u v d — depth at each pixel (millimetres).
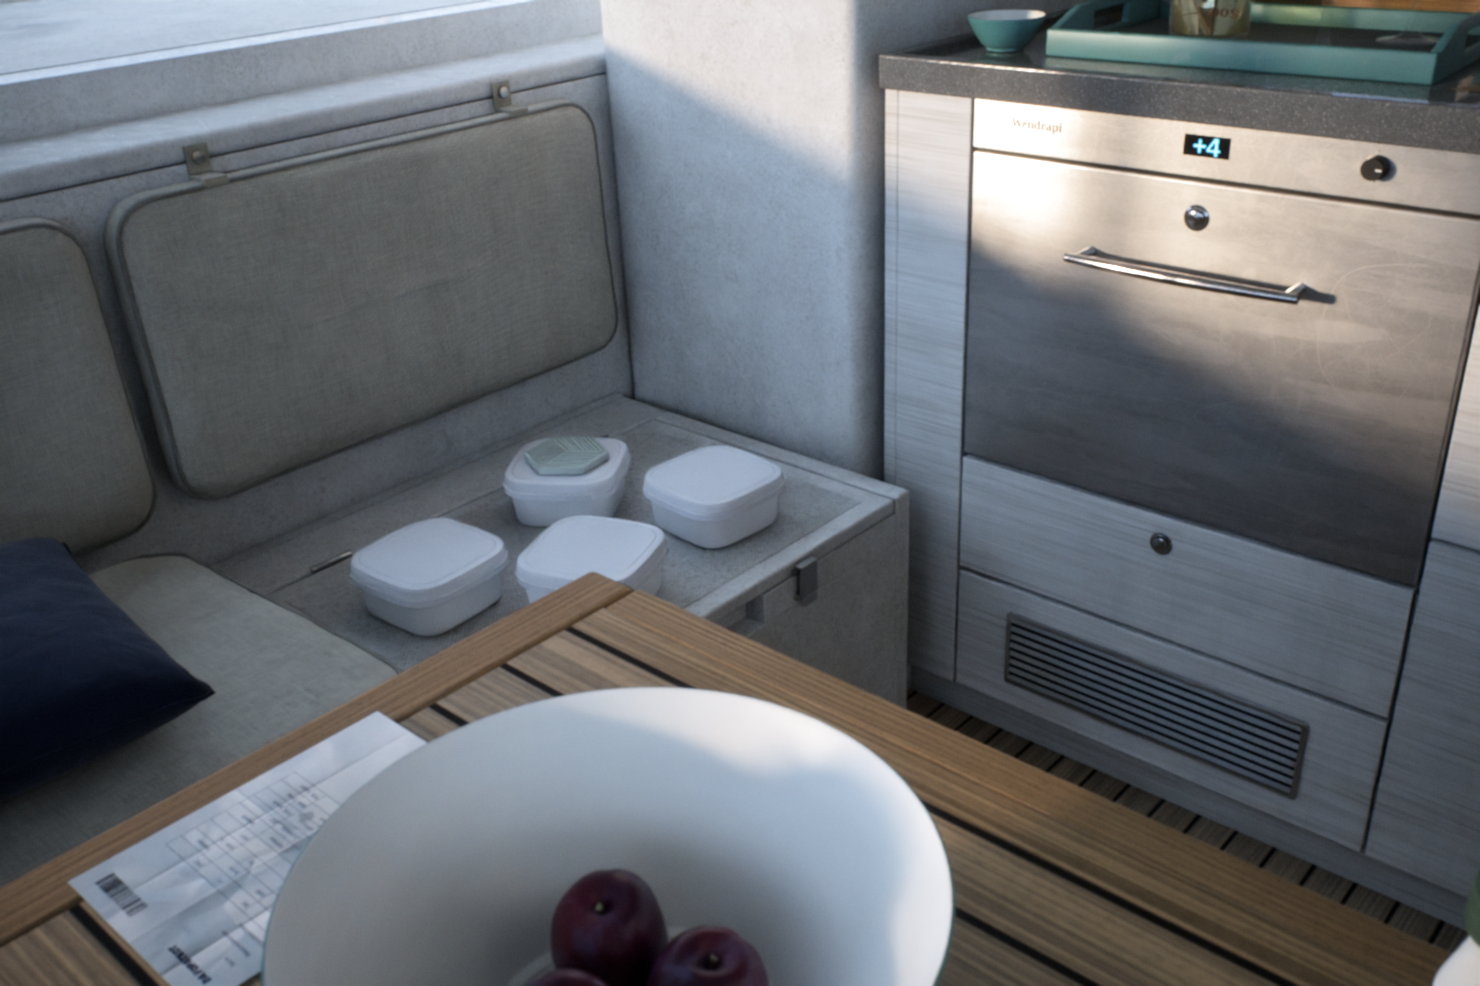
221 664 1223
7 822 1045
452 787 582
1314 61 1413
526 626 852
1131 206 1475
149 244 1446
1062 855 648
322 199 1575
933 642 1918
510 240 1786
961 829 667
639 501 1758
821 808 574
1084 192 1507
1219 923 605
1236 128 1368
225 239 1499
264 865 663
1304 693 1553
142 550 1584
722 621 1580
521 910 583
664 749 608
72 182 1415
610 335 1975
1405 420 1361
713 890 592
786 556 1615
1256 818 1713
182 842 681
